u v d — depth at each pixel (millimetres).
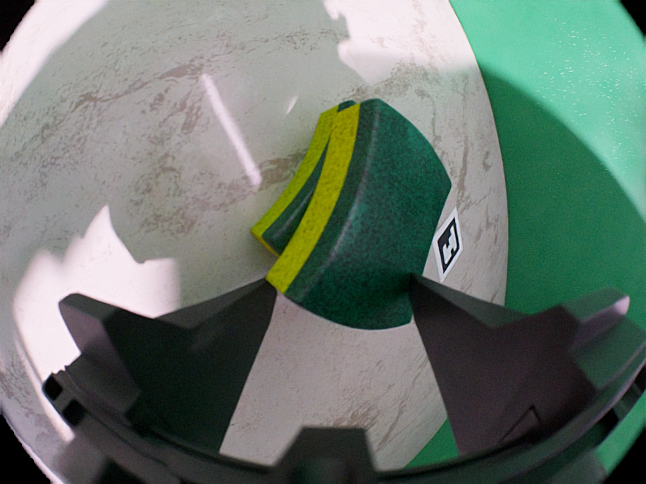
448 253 237
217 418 52
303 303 70
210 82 88
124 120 68
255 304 82
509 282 494
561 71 172
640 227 142
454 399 53
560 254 340
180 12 67
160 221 86
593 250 263
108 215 71
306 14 108
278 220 97
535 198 345
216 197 100
